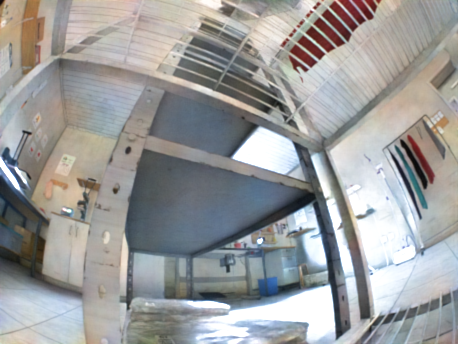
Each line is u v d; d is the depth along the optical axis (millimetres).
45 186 1629
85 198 1775
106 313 91
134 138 192
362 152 2642
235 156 3598
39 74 99
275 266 2760
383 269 1637
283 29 1613
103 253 119
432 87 1375
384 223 2042
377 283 1040
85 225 1453
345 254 2488
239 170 263
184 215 443
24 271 704
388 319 139
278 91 559
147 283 1527
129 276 753
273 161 3832
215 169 286
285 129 303
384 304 517
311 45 409
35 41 506
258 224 526
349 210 275
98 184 2057
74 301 719
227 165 256
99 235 125
